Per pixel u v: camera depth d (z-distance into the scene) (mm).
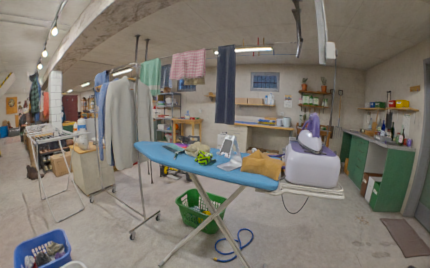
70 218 1298
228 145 764
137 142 1230
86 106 8515
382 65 1981
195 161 854
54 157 2114
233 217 1790
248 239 1432
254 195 2298
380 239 1011
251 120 4234
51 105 2414
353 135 2584
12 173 1608
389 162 1363
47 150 2137
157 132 5385
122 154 1276
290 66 3616
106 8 1009
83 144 1767
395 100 1525
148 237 1363
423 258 483
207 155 832
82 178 1756
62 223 1175
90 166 1847
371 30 1278
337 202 1911
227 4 1561
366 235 1151
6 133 4003
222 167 780
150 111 1529
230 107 1658
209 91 4461
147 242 1297
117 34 2115
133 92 1380
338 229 1379
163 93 4884
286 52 2882
